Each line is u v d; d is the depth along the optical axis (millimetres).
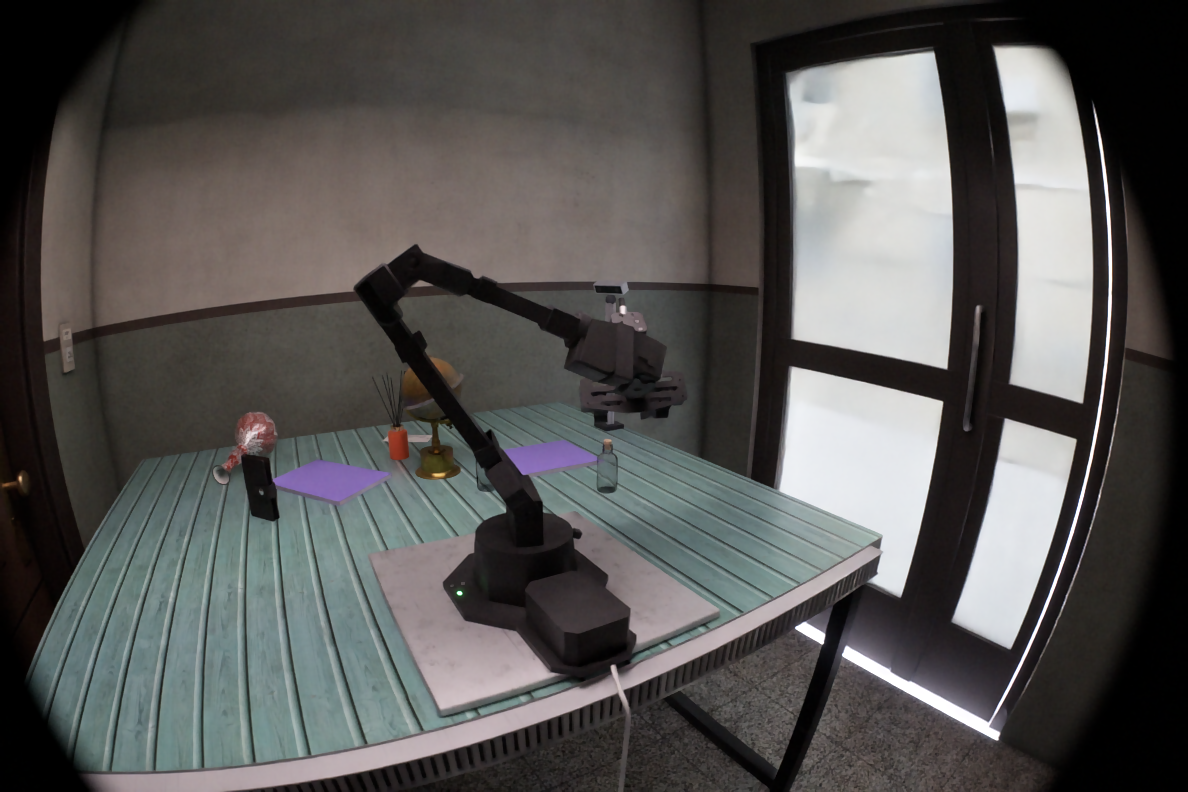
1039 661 1037
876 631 1662
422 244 1578
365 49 1306
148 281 1160
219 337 1321
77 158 799
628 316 780
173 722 386
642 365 651
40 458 695
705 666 596
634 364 643
